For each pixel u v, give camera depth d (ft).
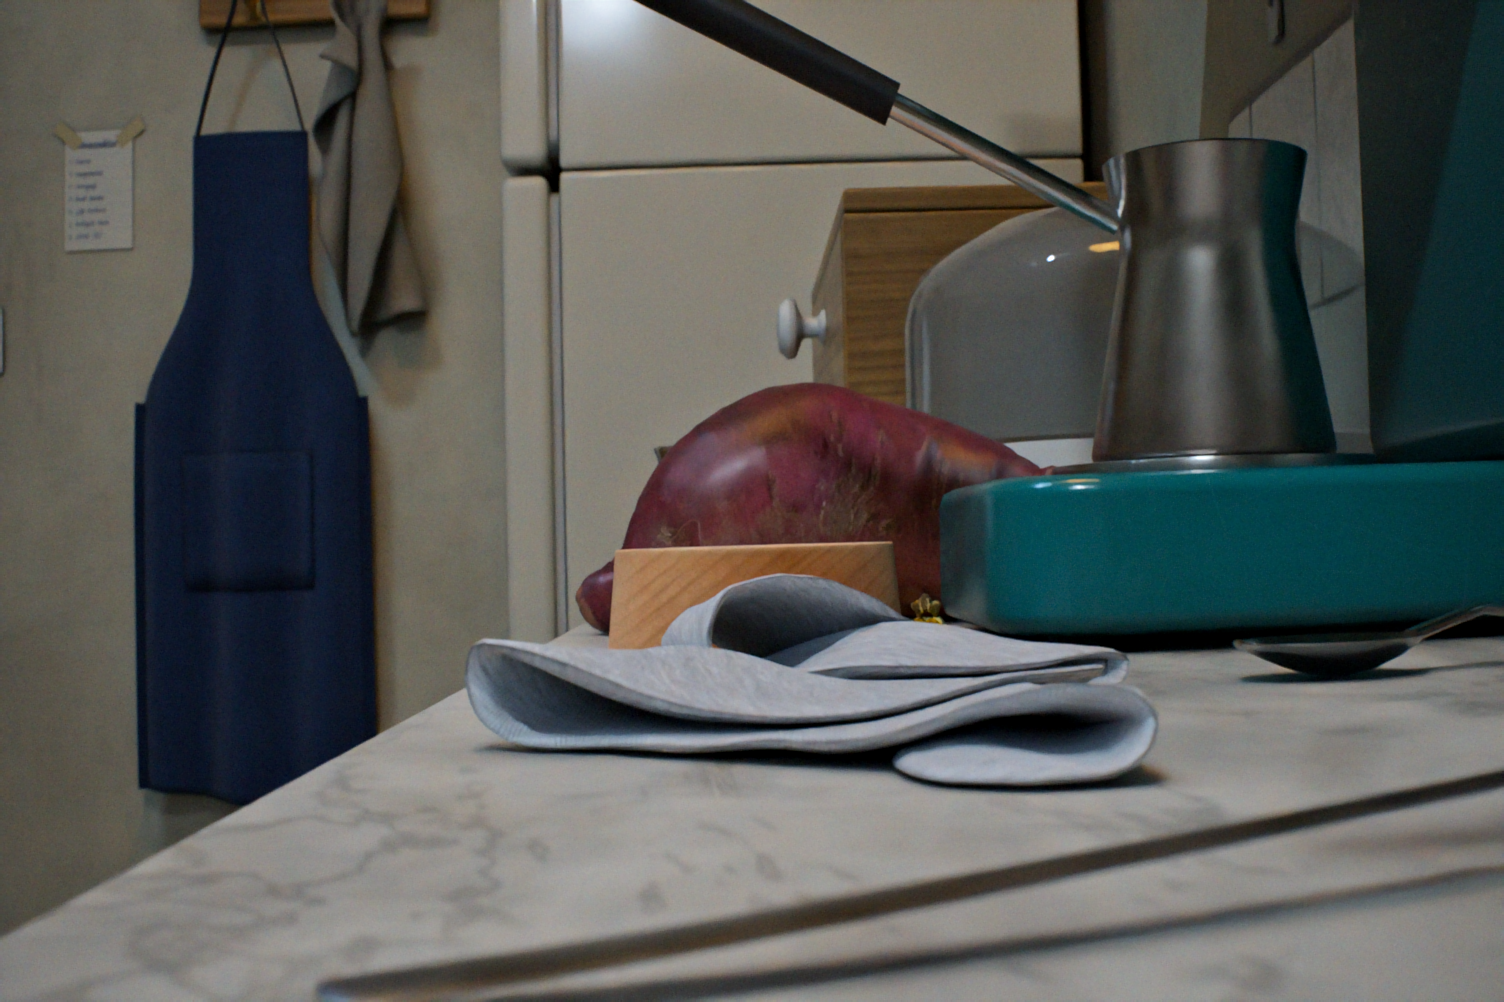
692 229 5.949
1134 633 1.479
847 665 1.093
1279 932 0.444
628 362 5.938
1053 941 0.448
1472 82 1.631
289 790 0.775
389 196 7.752
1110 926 0.462
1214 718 0.953
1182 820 0.625
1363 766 0.738
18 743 8.061
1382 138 1.877
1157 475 1.477
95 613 8.075
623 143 5.954
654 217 5.949
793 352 3.758
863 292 3.133
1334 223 3.741
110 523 8.084
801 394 2.094
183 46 8.133
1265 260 1.650
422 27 8.138
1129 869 0.539
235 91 8.129
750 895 0.523
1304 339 1.660
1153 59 5.387
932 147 5.957
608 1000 0.405
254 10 8.032
